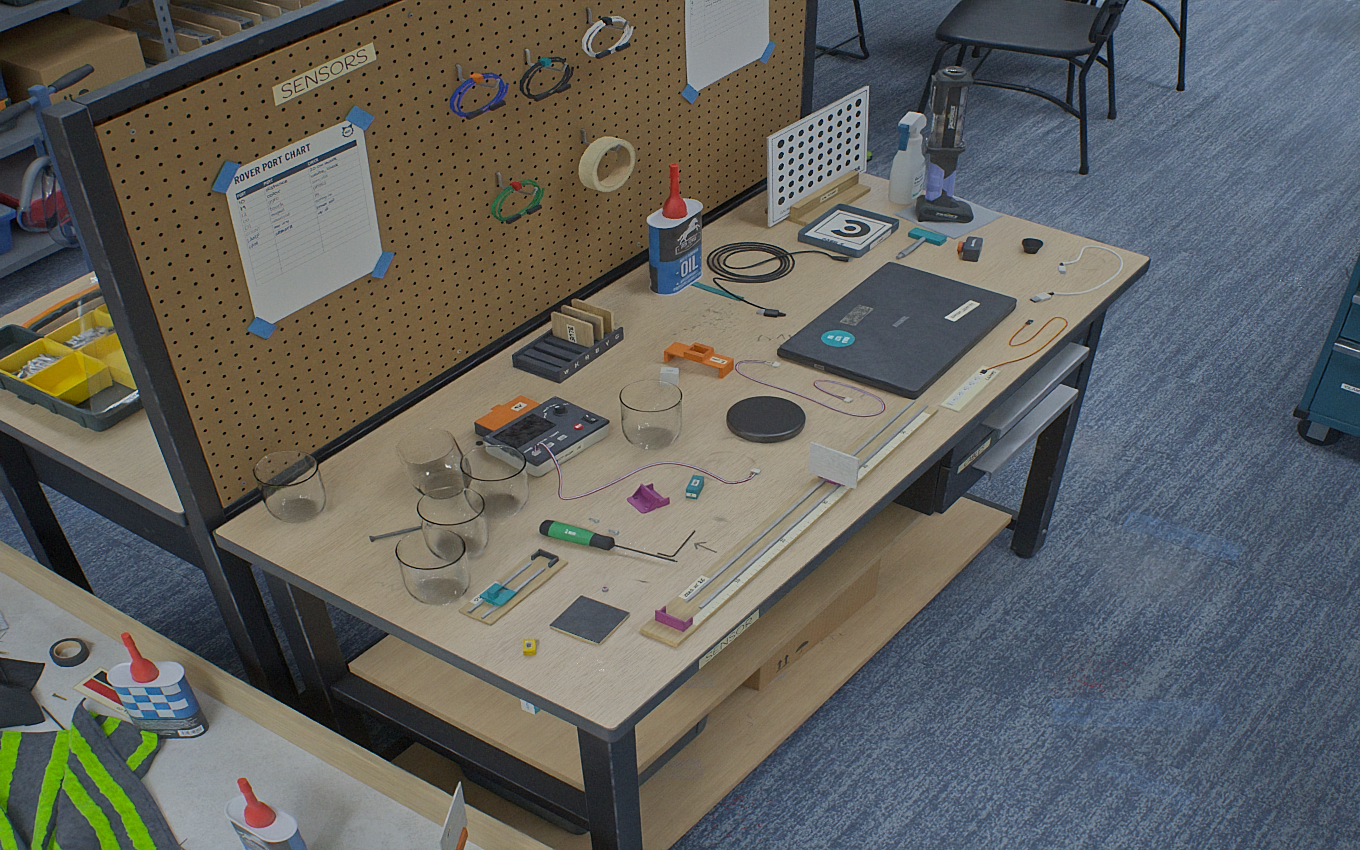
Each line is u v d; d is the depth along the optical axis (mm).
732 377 2338
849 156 2761
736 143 2665
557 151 2274
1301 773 2721
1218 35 5387
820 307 2489
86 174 1619
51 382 2301
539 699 1829
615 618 1924
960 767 2752
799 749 2791
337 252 2005
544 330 2439
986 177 4503
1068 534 3256
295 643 2274
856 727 2832
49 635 2368
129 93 1617
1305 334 3856
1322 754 2755
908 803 2687
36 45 3869
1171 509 3318
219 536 2053
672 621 1895
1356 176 4541
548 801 2170
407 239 2107
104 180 1643
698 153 2584
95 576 3151
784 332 2433
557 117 2232
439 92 2004
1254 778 2715
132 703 2123
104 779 2122
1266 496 3350
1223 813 2652
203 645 2996
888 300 2464
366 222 2020
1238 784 2705
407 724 2283
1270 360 3764
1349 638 2996
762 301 2503
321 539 2048
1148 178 4509
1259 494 3356
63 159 1606
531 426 2189
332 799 2117
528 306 2418
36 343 2341
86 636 2368
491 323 2363
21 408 2280
